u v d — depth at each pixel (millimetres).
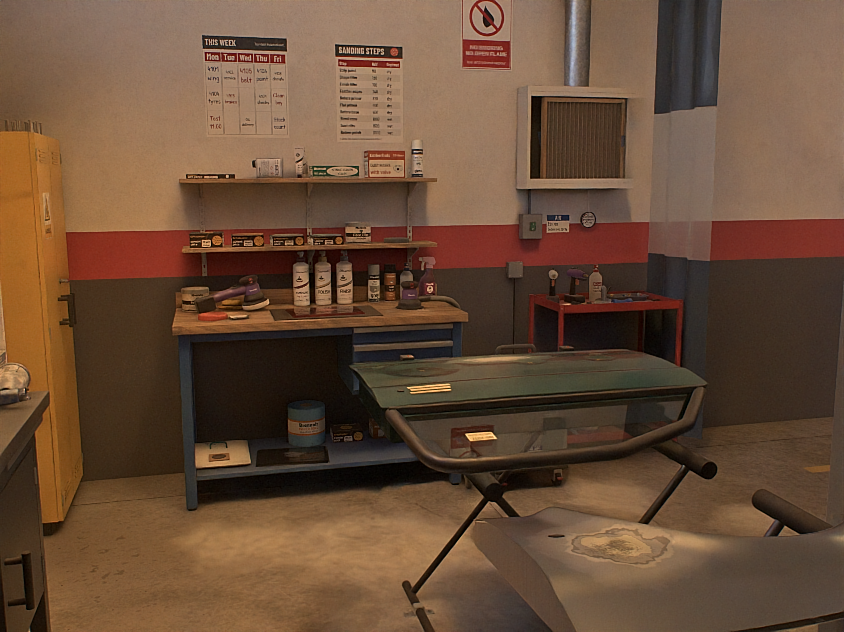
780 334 5308
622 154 4680
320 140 4405
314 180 4212
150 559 3455
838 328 5413
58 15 4007
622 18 4723
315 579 3274
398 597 3128
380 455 4235
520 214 4718
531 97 4639
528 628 2906
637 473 4450
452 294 4718
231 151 4301
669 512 3922
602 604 1370
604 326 4988
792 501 4050
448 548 3108
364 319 3986
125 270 4259
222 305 4290
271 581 3259
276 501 4080
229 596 3142
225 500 4096
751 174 5081
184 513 3937
